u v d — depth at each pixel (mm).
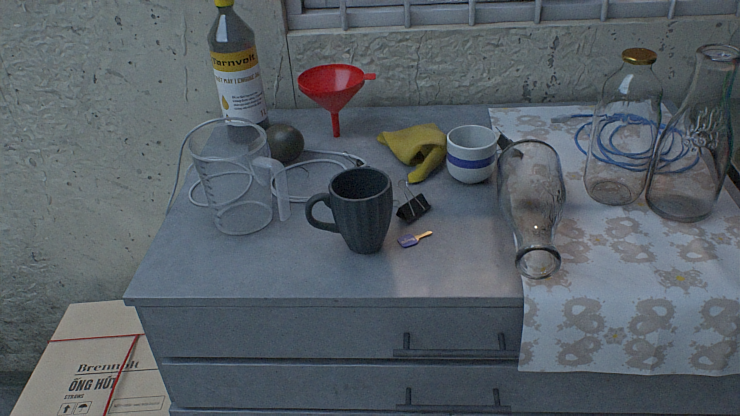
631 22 1170
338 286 849
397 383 929
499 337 848
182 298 850
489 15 1200
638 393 911
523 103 1256
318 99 1093
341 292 839
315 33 1218
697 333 801
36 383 1391
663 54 1200
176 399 983
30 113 1358
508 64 1230
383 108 1273
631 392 910
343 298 833
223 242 943
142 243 1557
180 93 1309
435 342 873
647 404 924
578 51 1207
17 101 1343
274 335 884
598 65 1221
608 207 957
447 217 962
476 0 1211
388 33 1208
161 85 1301
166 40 1242
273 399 969
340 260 893
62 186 1468
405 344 847
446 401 947
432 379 919
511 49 1212
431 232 929
